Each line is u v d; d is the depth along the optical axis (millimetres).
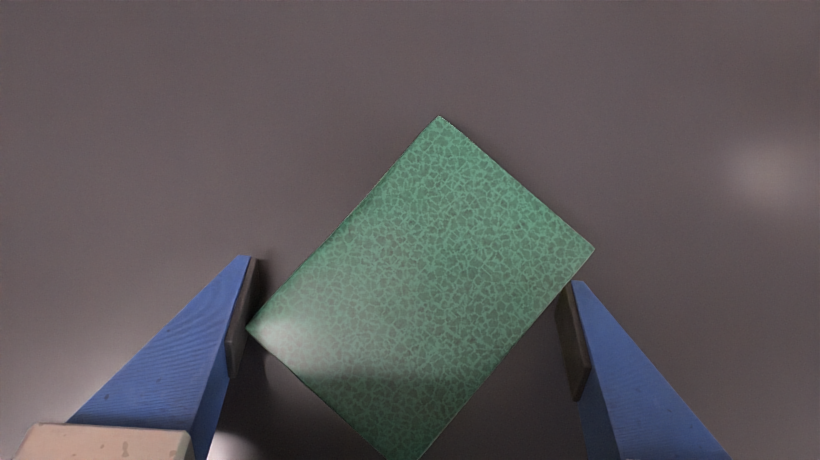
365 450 198
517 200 185
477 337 180
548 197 210
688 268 208
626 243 208
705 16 219
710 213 210
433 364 179
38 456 131
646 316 206
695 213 210
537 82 215
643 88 215
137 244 204
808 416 203
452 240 183
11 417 197
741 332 206
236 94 211
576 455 199
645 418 155
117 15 214
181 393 149
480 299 181
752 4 220
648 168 212
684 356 204
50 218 205
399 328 180
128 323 201
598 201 210
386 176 186
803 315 207
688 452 148
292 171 209
